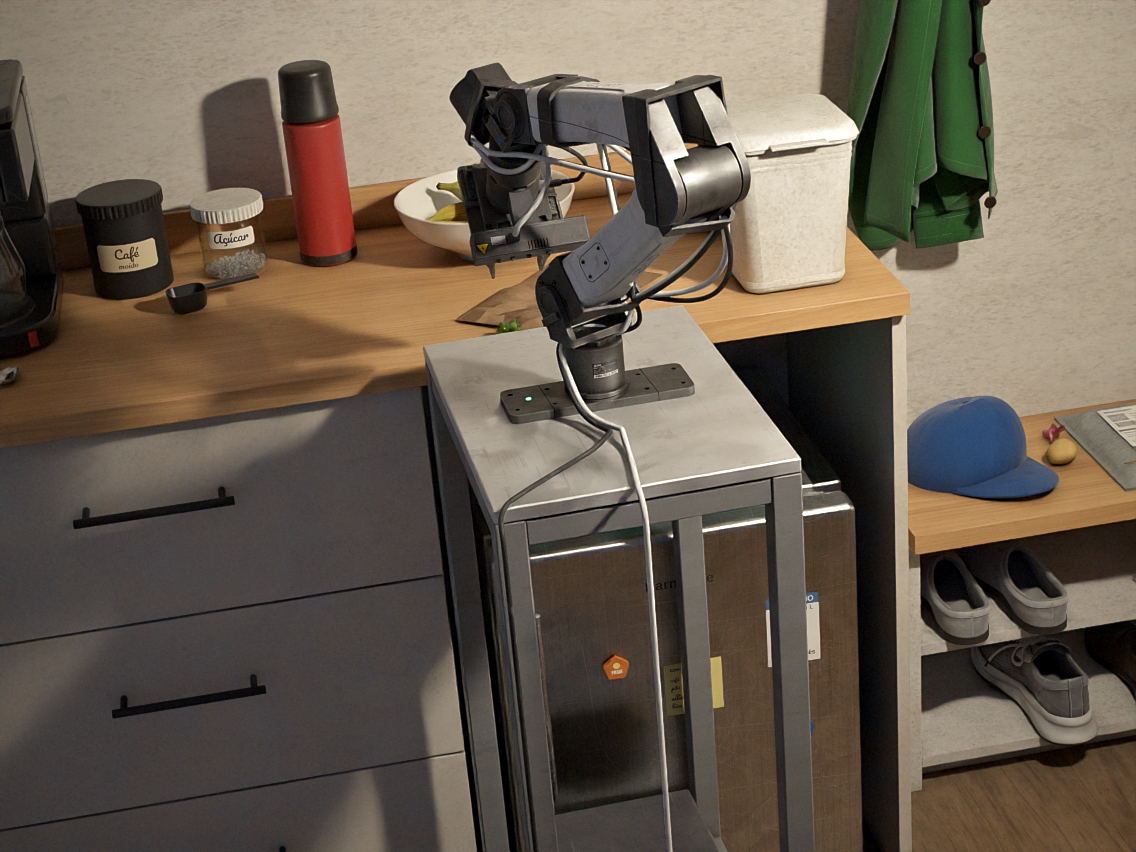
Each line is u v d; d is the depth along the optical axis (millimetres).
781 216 2500
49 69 2732
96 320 2648
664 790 2113
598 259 2081
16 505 2435
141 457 2440
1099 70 3011
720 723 2713
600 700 2664
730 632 2659
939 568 3198
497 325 2513
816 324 2511
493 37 2826
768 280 2537
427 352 2359
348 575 2553
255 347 2521
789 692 2147
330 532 2525
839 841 2828
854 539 2641
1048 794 3078
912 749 3080
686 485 2022
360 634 2589
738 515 2615
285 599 2556
